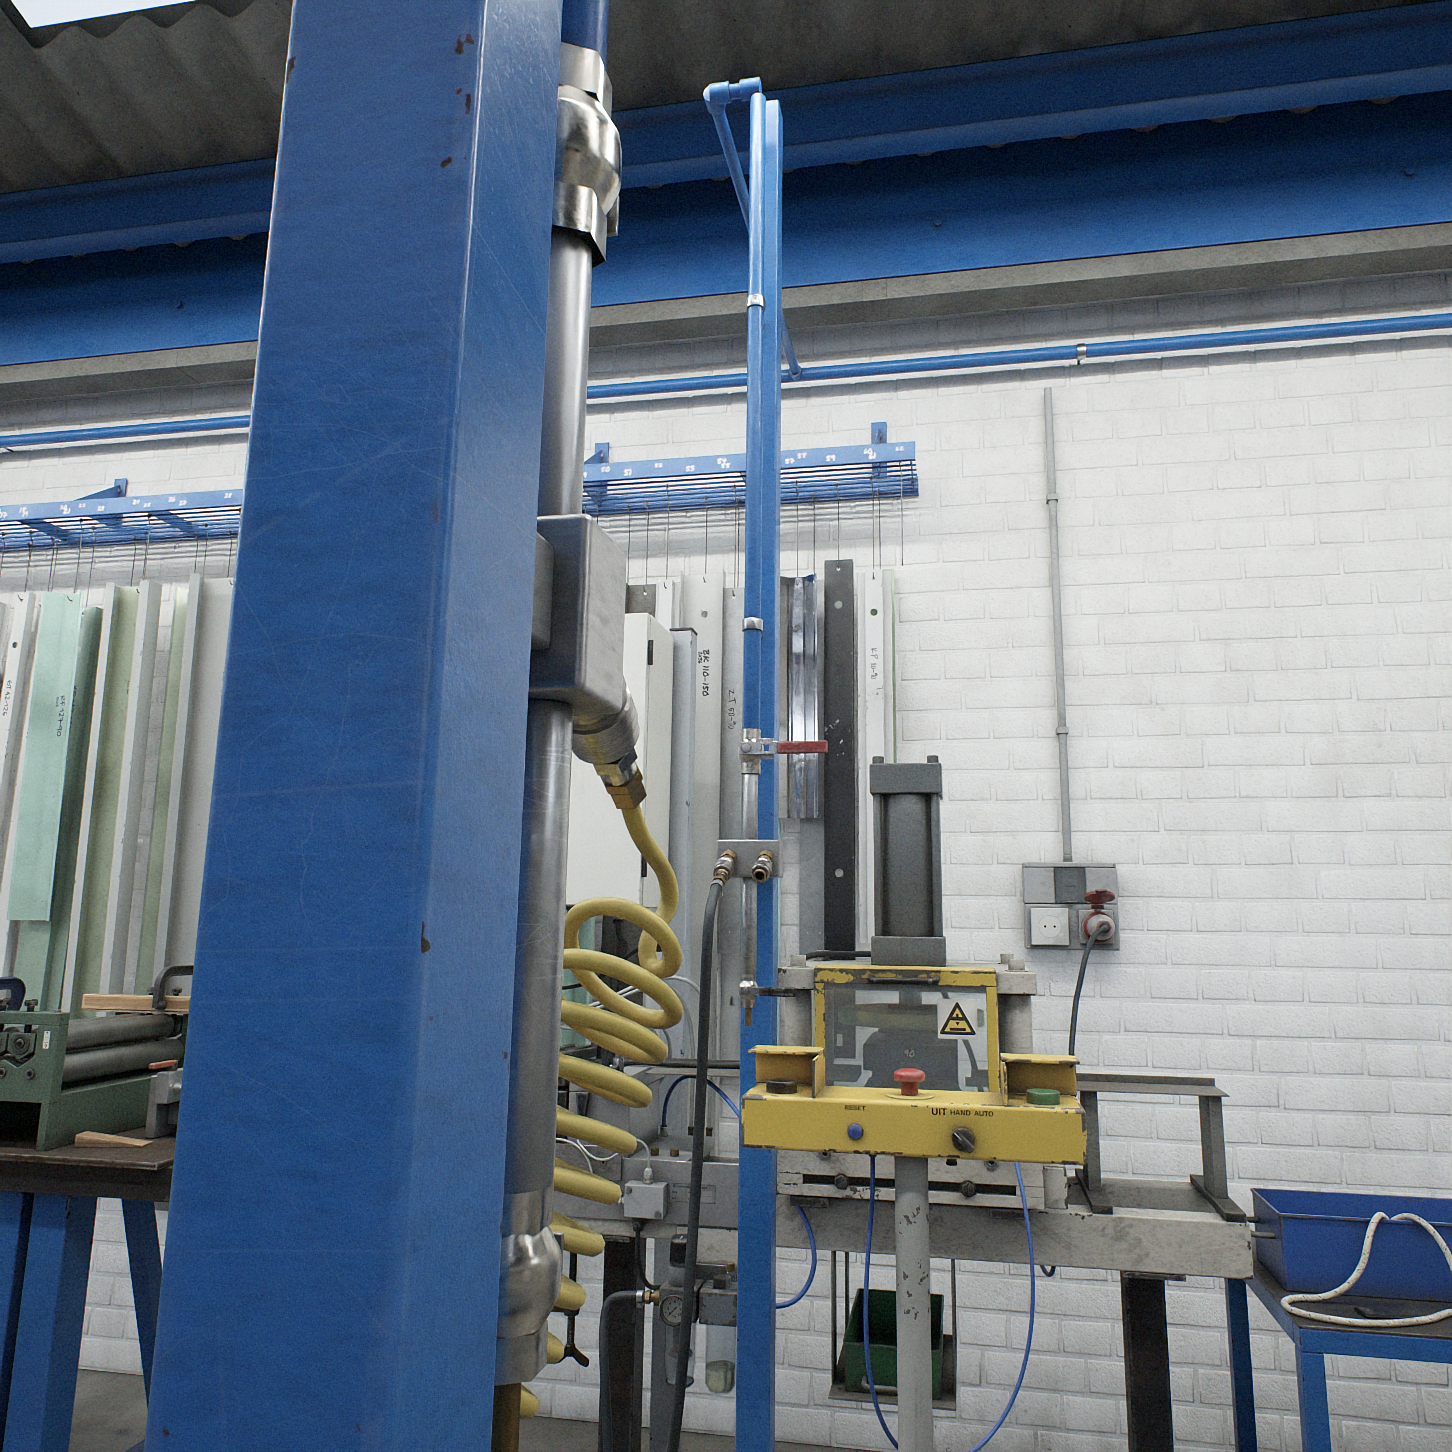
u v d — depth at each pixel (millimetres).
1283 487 2651
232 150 2907
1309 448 2652
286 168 251
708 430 2968
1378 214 2513
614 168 367
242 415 3270
